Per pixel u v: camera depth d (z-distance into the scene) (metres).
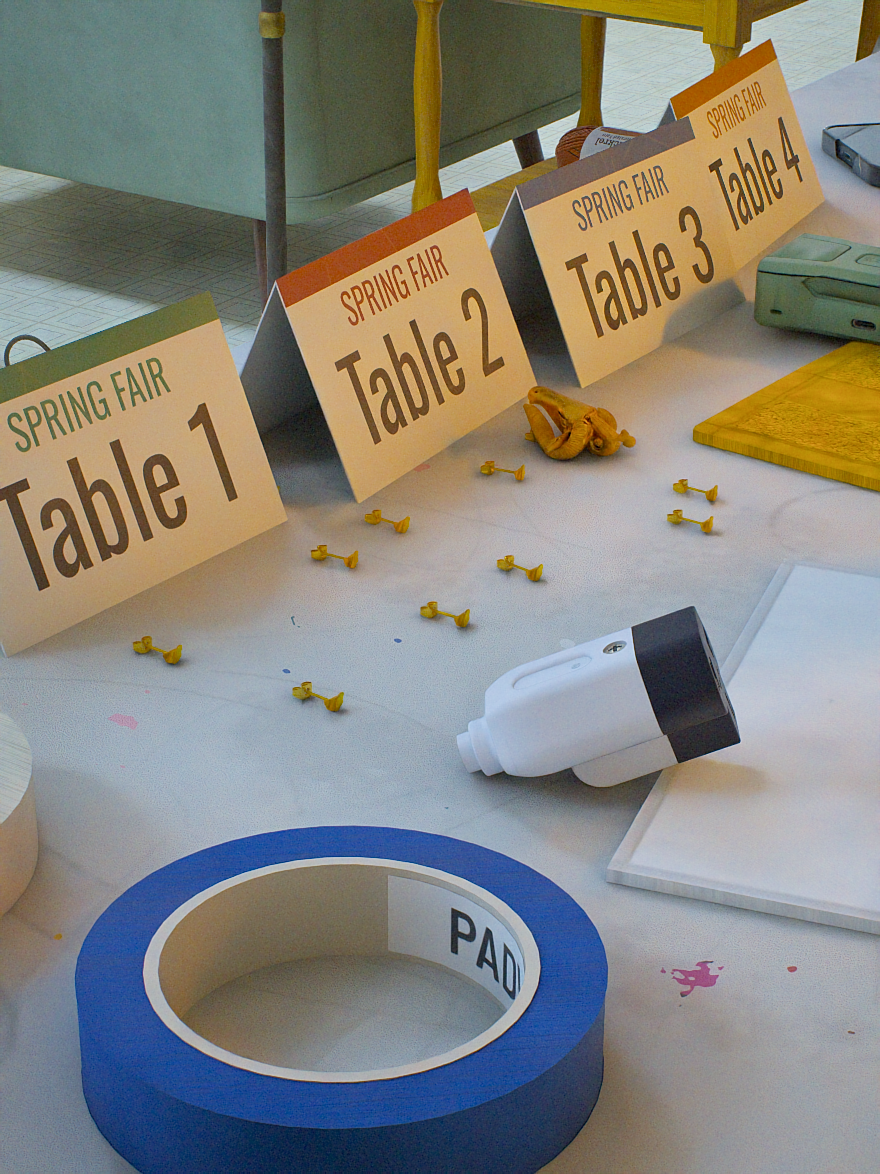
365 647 0.693
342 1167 0.465
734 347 0.917
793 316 0.917
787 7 2.731
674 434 0.839
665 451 0.825
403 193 3.659
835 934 0.564
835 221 1.062
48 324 3.125
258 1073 0.476
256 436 0.766
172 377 0.743
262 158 2.912
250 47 2.830
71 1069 0.515
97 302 3.203
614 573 0.738
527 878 0.540
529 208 0.868
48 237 3.454
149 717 0.655
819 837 0.595
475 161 3.818
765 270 0.915
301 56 2.845
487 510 0.780
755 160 1.035
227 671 0.679
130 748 0.639
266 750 0.639
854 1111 0.505
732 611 0.715
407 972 0.549
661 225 0.928
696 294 0.940
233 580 0.732
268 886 0.542
